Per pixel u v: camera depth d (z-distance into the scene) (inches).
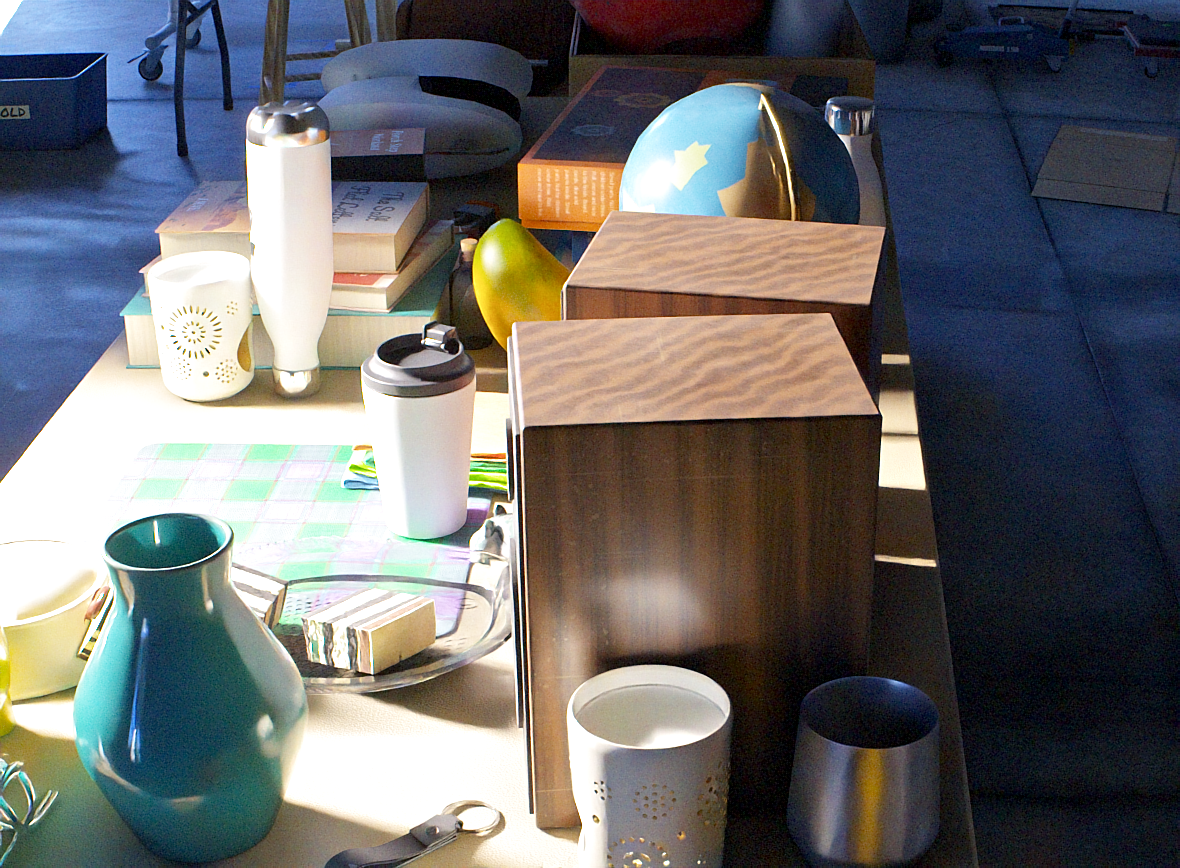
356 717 50.47
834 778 43.11
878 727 45.78
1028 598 118.84
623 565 43.38
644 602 43.92
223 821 43.68
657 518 42.94
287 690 43.90
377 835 46.09
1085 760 103.74
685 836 42.81
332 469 63.00
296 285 65.46
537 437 41.53
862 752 42.64
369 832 46.18
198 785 42.51
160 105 212.04
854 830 43.49
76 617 51.65
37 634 50.91
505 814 47.05
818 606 44.67
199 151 196.05
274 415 66.76
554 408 42.26
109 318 154.56
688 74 81.72
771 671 45.33
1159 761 103.89
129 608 41.92
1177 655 113.61
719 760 42.47
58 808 46.39
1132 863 95.94
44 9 257.76
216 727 42.32
